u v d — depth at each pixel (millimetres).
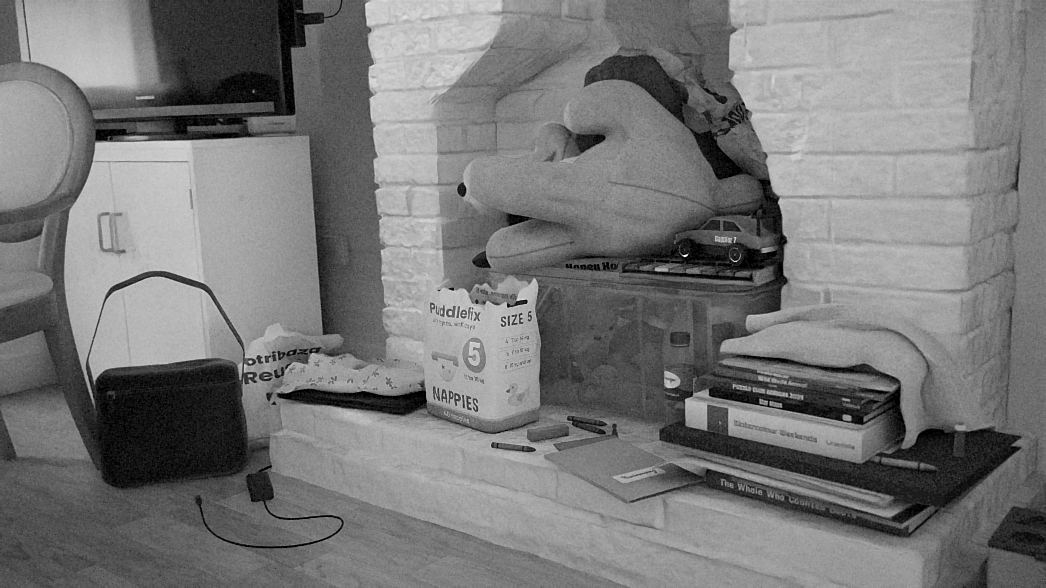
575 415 2045
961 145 1567
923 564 1380
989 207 1670
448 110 2313
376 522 1958
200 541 1898
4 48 2954
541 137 2192
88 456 2423
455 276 2376
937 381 1492
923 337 1537
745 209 2009
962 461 1432
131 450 2164
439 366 2024
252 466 2308
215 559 1817
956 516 1491
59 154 2169
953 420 1490
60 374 2213
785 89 1741
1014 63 1712
